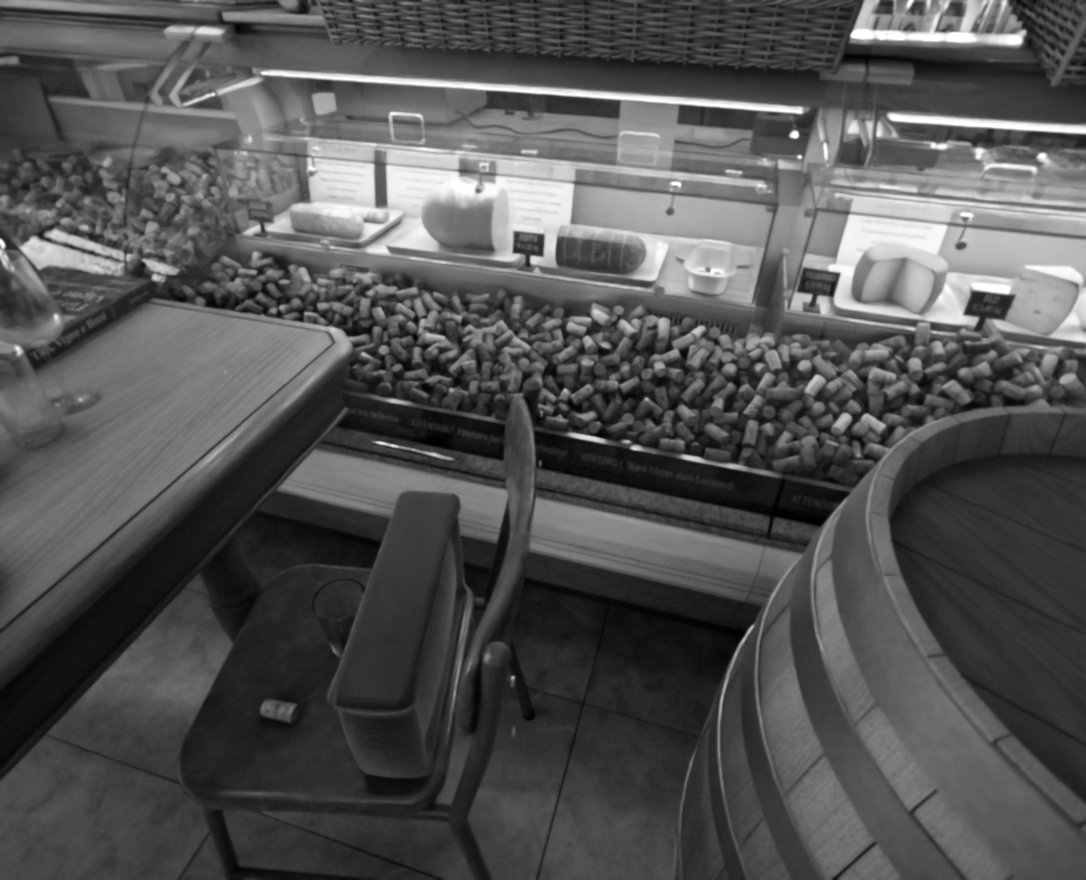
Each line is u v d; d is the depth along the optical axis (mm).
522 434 737
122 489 736
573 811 1176
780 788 532
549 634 1487
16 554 654
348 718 660
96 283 1120
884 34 1210
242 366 959
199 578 1595
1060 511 584
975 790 370
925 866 399
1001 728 368
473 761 615
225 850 868
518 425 760
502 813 1172
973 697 383
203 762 775
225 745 792
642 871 1100
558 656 1441
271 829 1141
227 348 1002
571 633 1491
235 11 1343
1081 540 555
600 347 1263
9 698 603
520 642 1468
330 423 1085
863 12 2591
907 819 409
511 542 603
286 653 899
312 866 1096
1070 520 575
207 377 933
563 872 1097
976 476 622
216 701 839
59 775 1209
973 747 371
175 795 1183
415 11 1069
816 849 487
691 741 1288
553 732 1298
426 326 1355
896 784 419
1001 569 526
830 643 500
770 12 932
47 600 608
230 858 887
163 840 1124
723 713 700
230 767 771
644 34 1000
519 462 716
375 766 710
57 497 723
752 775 576
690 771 854
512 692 1367
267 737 802
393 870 1094
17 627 584
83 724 1288
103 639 711
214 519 851
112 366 953
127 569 673
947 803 389
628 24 995
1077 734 413
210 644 1443
